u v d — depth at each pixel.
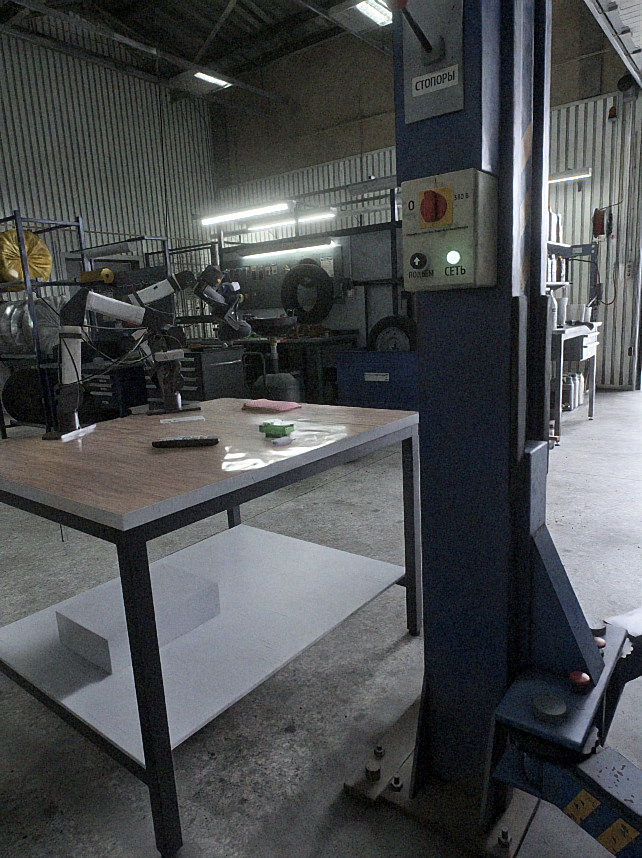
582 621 1.254
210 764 1.517
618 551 2.634
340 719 1.656
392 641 2.027
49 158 7.986
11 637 1.748
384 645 2.005
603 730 1.250
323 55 8.635
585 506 3.218
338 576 2.026
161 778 1.202
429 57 0.972
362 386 5.476
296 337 5.704
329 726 1.631
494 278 1.074
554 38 6.802
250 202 9.981
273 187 9.628
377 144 8.391
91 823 1.358
